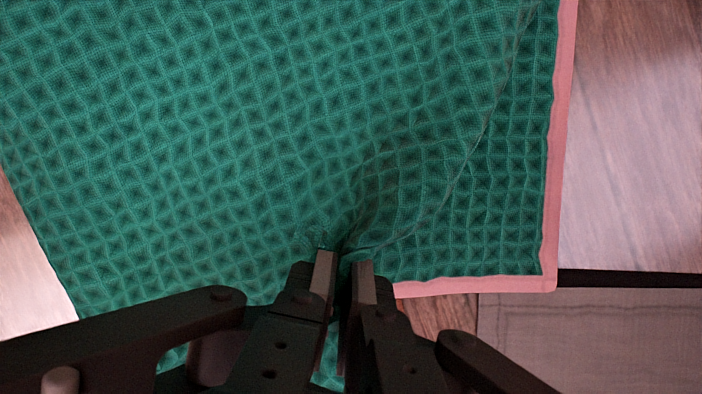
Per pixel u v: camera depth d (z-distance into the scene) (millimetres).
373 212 151
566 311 182
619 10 170
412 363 89
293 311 110
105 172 158
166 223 162
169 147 157
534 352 184
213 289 110
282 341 88
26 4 141
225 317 105
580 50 171
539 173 174
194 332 99
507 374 102
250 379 76
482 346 112
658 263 182
